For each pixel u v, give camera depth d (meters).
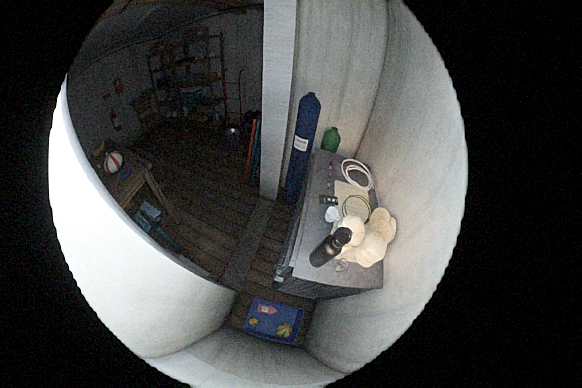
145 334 0.099
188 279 0.259
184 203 1.733
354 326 0.355
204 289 0.350
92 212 0.070
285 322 0.848
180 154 2.434
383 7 0.340
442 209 0.171
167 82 2.686
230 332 0.669
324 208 0.667
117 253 0.097
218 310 0.544
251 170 1.819
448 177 0.160
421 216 0.286
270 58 0.870
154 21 1.214
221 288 0.515
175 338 0.192
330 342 0.419
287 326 0.751
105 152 1.110
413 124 0.408
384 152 0.703
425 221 0.254
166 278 0.187
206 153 2.451
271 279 1.160
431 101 0.245
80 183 0.056
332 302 0.714
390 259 0.393
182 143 2.676
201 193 1.860
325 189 0.751
